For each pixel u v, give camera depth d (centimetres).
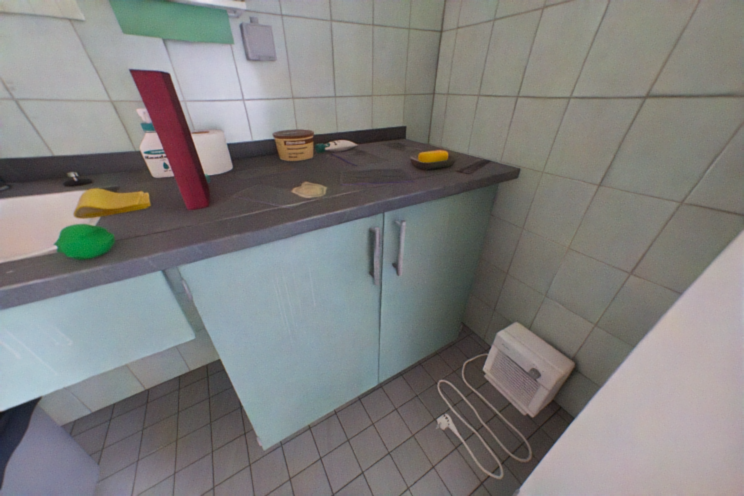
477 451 89.5
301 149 81.5
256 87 80.2
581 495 53.2
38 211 58.0
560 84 74.6
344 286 67.3
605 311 80.1
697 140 58.0
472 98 98.2
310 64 84.6
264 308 57.9
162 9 60.2
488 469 85.5
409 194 58.0
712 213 58.9
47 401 92.2
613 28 64.0
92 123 67.3
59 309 36.6
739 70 52.3
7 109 60.8
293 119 89.5
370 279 71.0
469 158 84.4
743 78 52.1
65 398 94.6
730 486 34.9
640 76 62.2
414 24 95.4
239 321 56.2
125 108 68.8
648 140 63.5
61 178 67.6
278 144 81.2
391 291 78.1
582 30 68.4
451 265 88.1
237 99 79.3
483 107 95.4
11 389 38.4
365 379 94.1
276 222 46.6
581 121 72.7
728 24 52.1
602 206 73.7
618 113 66.4
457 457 88.0
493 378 108.5
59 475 71.3
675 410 37.0
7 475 58.8
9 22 56.3
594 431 47.1
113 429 96.7
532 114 82.4
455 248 84.7
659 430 39.2
